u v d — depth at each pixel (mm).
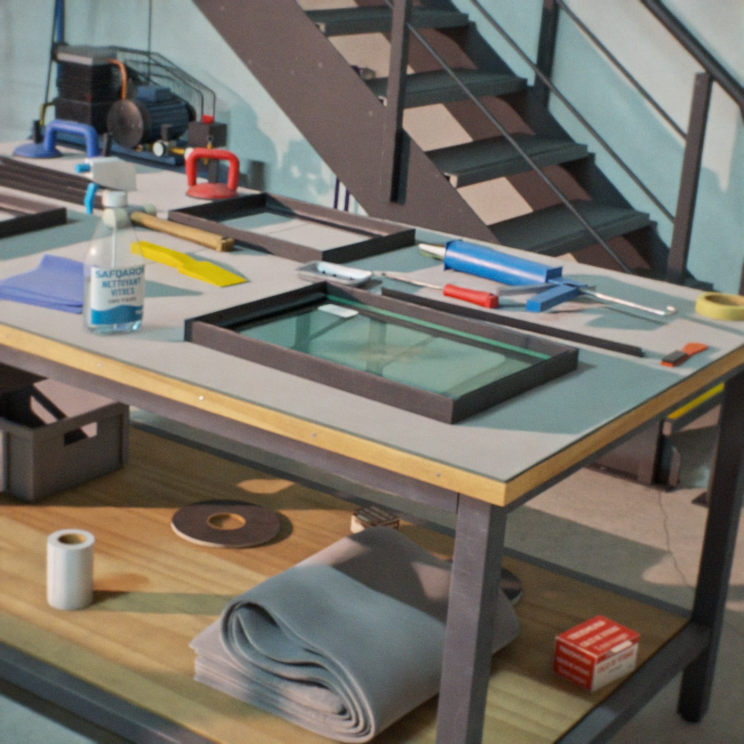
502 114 5202
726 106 4810
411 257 2979
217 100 5959
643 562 3735
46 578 2941
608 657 2691
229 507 3299
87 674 2615
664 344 2548
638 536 3880
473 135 5284
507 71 5154
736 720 3061
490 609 2066
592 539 3842
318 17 4680
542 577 3105
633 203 5064
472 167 4508
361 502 3405
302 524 3264
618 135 5040
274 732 2487
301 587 2558
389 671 2477
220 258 2865
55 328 2387
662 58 4893
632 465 4259
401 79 4365
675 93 4895
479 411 2162
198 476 3469
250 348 2295
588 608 2989
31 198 3218
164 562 3043
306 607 2522
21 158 3602
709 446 4538
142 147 5537
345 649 2459
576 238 4552
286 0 4563
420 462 1997
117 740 2830
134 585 2940
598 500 4084
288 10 4567
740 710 3099
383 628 2550
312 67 4565
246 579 2999
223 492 3394
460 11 5209
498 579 2064
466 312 2610
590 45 5023
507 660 2770
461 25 5160
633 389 2312
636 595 3066
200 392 2190
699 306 2743
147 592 2917
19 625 2759
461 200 4377
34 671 2618
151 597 2899
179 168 5597
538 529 3876
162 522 3221
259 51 4662
